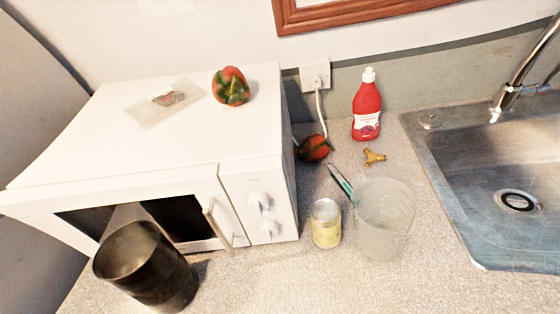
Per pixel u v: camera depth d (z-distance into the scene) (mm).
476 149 906
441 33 789
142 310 626
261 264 651
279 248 670
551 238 790
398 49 813
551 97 877
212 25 747
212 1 709
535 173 916
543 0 765
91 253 652
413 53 824
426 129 860
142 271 480
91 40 772
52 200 516
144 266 478
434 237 640
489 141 886
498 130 859
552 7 779
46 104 730
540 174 912
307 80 834
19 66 702
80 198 516
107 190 505
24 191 526
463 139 878
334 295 587
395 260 617
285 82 870
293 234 641
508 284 571
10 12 745
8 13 746
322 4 713
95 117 656
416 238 643
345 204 725
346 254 639
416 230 656
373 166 796
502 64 867
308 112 954
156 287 520
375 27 767
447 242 629
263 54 806
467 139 878
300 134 927
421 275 592
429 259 610
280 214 583
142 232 559
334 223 579
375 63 839
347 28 765
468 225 647
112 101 694
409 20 760
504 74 890
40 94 723
